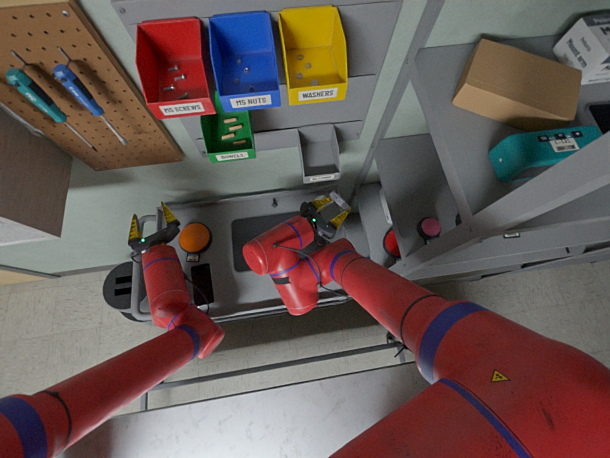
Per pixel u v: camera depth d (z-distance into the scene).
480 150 0.520
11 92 0.540
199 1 0.455
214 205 1.116
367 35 0.555
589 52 0.541
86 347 1.709
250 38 0.513
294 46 0.542
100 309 1.785
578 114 0.552
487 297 1.841
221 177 0.992
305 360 1.516
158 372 0.594
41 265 1.597
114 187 0.951
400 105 0.776
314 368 1.686
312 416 0.874
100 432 0.853
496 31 0.600
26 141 0.641
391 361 1.705
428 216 0.820
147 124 0.669
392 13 0.521
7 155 0.592
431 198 0.840
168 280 0.740
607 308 1.827
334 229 0.851
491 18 0.570
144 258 0.788
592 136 0.454
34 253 1.409
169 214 0.916
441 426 0.235
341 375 0.925
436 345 0.335
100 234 1.307
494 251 0.787
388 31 0.553
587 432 0.210
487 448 0.214
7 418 0.353
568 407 0.220
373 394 0.897
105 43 0.505
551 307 1.825
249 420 0.868
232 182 1.036
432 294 0.430
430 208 0.829
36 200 0.646
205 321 0.819
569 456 0.205
